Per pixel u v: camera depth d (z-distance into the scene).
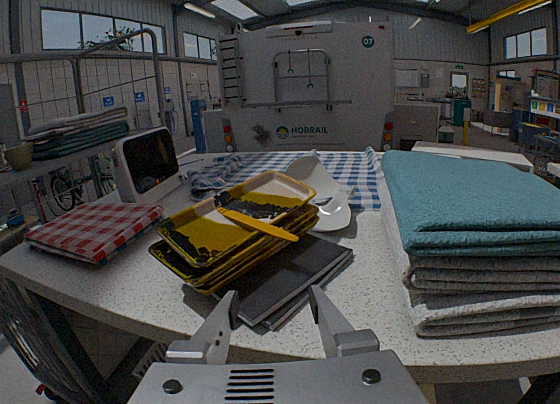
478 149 1.582
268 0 8.932
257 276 0.326
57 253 0.419
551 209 0.201
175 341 0.108
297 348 0.245
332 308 0.146
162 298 0.322
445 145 1.703
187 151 6.332
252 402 0.073
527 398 0.267
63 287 0.338
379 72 3.187
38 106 3.864
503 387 0.843
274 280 0.317
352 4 9.802
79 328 0.793
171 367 0.090
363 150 3.620
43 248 0.405
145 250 0.433
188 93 8.672
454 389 0.916
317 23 3.118
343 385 0.077
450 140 5.242
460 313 0.215
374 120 3.434
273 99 3.674
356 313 0.280
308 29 3.178
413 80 10.443
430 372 0.209
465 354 0.206
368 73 3.229
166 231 0.329
